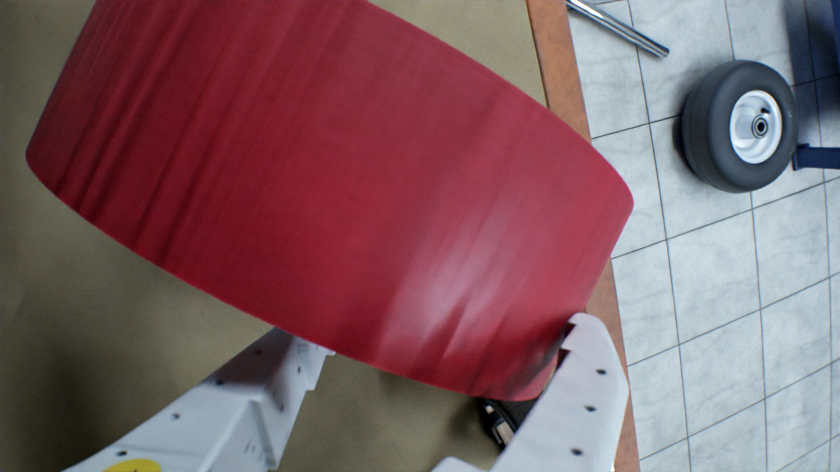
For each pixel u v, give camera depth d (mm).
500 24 224
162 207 77
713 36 1288
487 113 80
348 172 77
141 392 209
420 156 78
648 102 1267
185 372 213
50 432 202
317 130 76
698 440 1477
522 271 90
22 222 189
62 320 198
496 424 249
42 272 193
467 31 221
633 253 1319
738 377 1480
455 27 219
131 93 81
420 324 83
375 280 79
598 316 258
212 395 88
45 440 202
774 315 1481
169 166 77
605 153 1257
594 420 79
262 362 96
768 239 1431
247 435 86
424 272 82
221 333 214
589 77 1218
